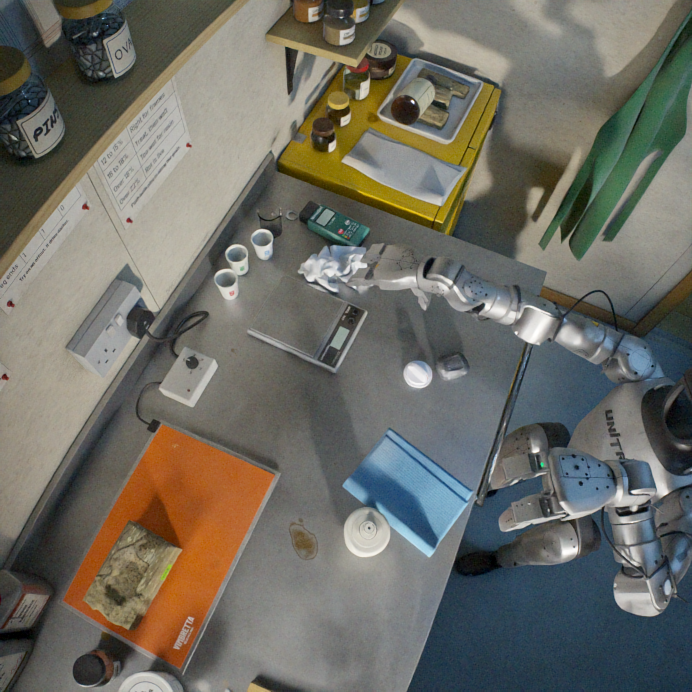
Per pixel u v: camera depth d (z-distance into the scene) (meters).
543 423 1.306
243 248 1.167
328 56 1.031
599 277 2.048
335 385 1.099
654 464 0.838
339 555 0.960
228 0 0.656
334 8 0.961
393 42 1.564
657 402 0.862
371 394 1.094
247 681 0.863
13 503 0.845
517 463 0.685
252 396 1.080
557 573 1.805
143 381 1.083
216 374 1.097
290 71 1.212
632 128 1.463
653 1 1.151
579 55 1.355
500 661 1.677
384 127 1.421
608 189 1.512
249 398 1.078
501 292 0.891
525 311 0.914
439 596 0.938
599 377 2.132
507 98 1.572
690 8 1.136
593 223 1.612
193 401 1.046
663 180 1.567
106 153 0.756
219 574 0.929
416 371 1.097
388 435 1.059
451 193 1.340
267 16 1.017
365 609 0.924
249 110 1.117
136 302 0.923
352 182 1.334
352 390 1.096
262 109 1.171
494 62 1.488
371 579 0.945
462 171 1.367
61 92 0.572
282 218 1.276
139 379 1.084
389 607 0.927
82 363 0.886
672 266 1.839
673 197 1.600
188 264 1.132
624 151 1.408
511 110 1.601
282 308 1.140
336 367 1.093
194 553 0.942
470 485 1.025
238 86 1.034
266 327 1.118
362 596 0.932
